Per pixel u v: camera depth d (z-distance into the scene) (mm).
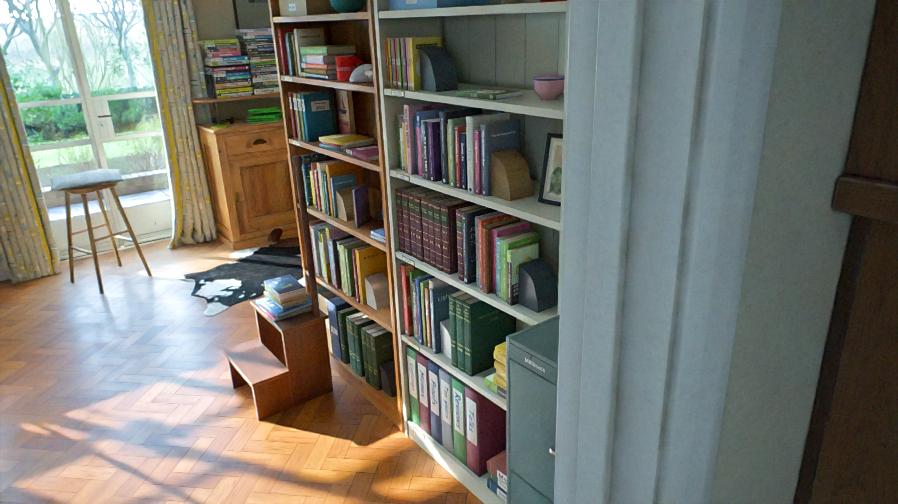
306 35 2699
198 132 5068
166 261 4824
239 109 5270
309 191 3003
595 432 593
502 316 2221
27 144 4347
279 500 2368
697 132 452
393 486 2417
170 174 4941
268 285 2934
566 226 574
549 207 1767
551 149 1774
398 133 2226
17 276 4497
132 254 5000
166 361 3381
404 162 2218
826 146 590
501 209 1815
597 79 491
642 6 453
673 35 443
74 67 4632
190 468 2556
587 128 526
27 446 2729
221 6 4971
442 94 1939
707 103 441
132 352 3488
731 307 520
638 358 543
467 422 2293
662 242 493
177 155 4944
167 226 5333
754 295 583
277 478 2482
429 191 2260
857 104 606
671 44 446
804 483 786
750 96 452
